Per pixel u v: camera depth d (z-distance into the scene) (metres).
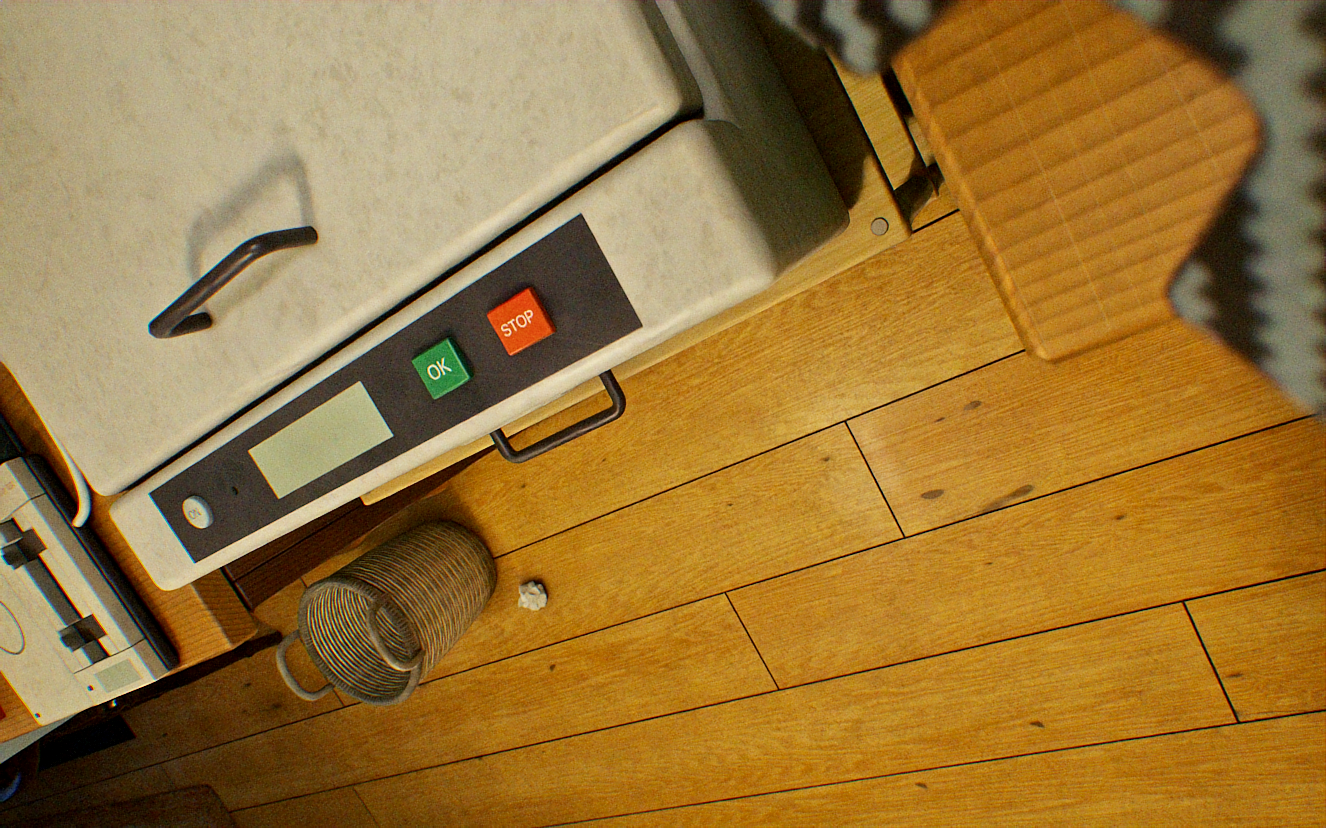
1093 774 1.069
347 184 0.278
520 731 1.473
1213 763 1.002
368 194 0.277
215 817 2.012
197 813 2.042
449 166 0.261
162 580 0.408
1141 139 0.138
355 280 0.292
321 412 0.321
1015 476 0.970
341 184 0.279
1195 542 0.919
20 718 0.620
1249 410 0.852
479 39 0.242
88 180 0.326
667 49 0.234
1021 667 1.054
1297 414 0.837
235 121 0.287
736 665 1.231
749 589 1.173
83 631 0.512
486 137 0.252
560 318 0.264
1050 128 0.143
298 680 1.681
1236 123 0.133
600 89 0.233
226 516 0.368
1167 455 0.898
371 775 1.702
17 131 0.332
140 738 2.028
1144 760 1.035
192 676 1.488
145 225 0.323
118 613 0.478
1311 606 0.896
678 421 1.119
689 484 1.149
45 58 0.311
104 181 0.323
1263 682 0.945
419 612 1.148
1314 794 0.968
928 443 0.996
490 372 0.283
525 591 1.296
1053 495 0.961
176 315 0.295
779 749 1.257
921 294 0.937
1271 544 0.890
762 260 0.235
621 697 1.347
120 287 0.342
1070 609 1.002
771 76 0.334
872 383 0.996
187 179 0.306
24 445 0.485
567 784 1.475
